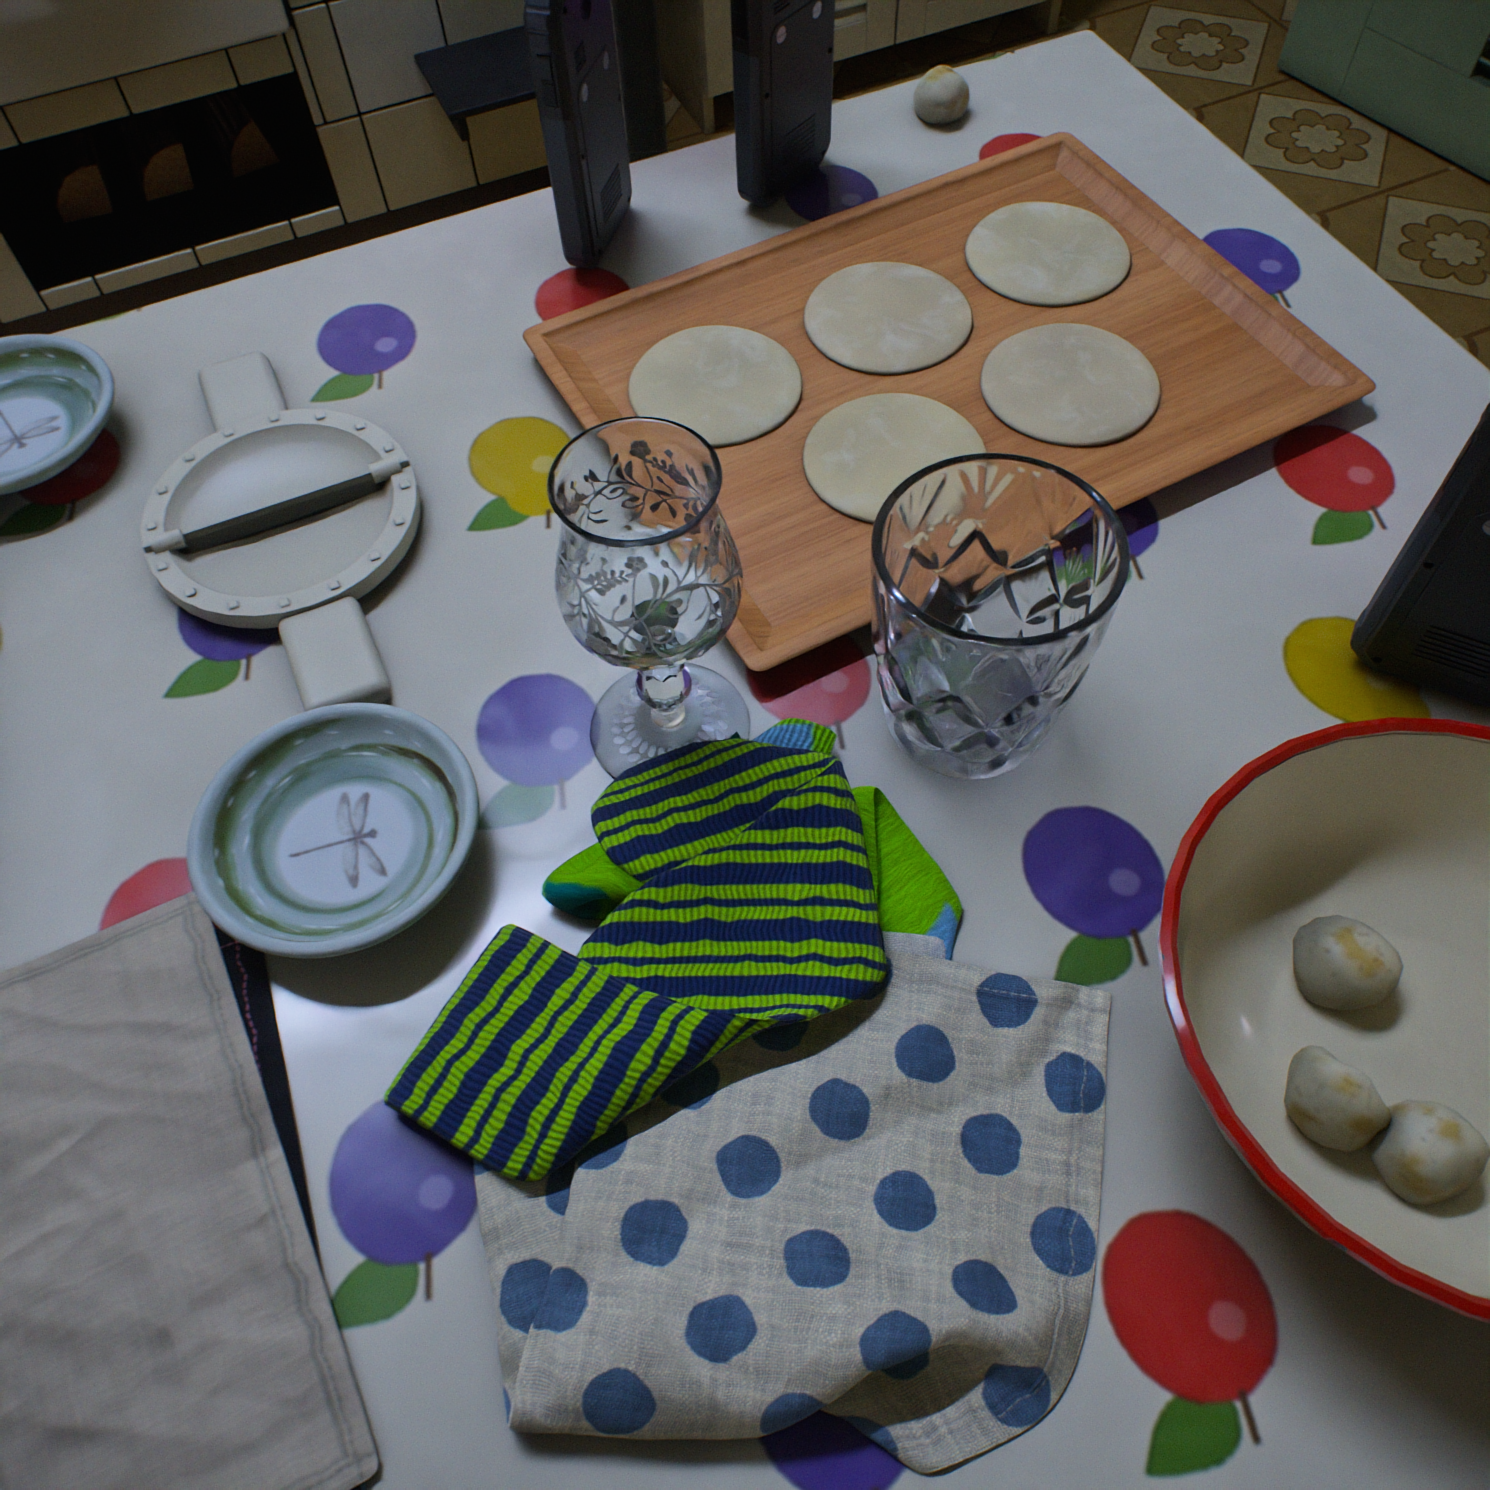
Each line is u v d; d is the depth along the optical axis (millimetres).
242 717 472
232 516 522
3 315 1624
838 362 554
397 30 1557
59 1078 394
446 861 417
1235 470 521
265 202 1708
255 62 1518
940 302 571
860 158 649
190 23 1427
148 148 1686
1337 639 473
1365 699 458
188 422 560
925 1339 327
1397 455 523
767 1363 326
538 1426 330
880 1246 351
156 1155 381
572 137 544
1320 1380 340
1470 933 401
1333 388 532
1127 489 501
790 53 572
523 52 1578
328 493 515
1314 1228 308
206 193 1725
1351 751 386
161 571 496
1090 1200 366
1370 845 407
